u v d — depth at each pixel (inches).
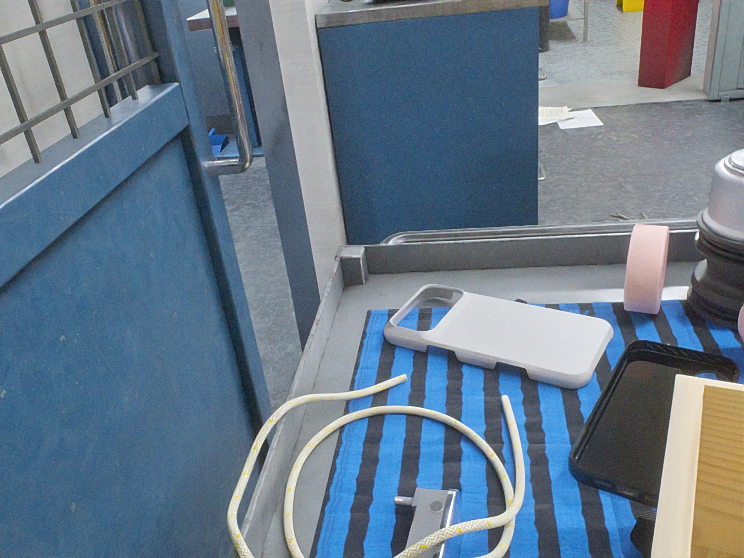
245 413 31.07
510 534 14.71
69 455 17.96
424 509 14.50
